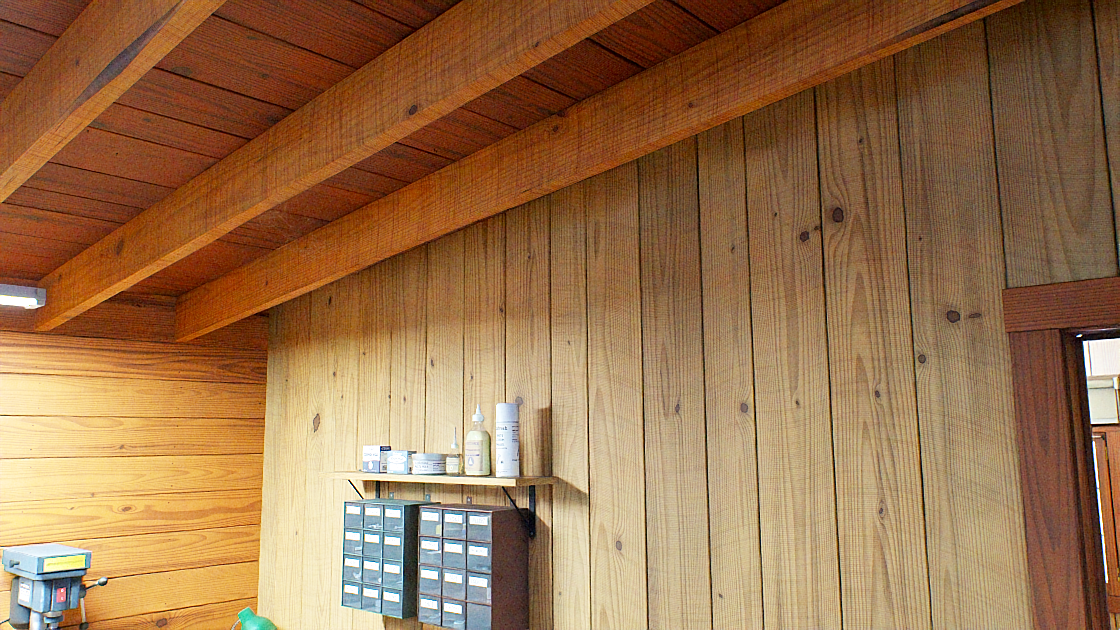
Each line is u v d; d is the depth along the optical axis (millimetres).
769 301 1993
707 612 2018
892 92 1848
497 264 2620
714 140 2140
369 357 3008
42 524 2805
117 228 2456
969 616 1641
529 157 2026
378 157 2139
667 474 2131
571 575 2303
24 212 2278
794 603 1878
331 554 3044
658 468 2151
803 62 1572
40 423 2831
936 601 1684
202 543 3193
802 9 1584
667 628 2086
